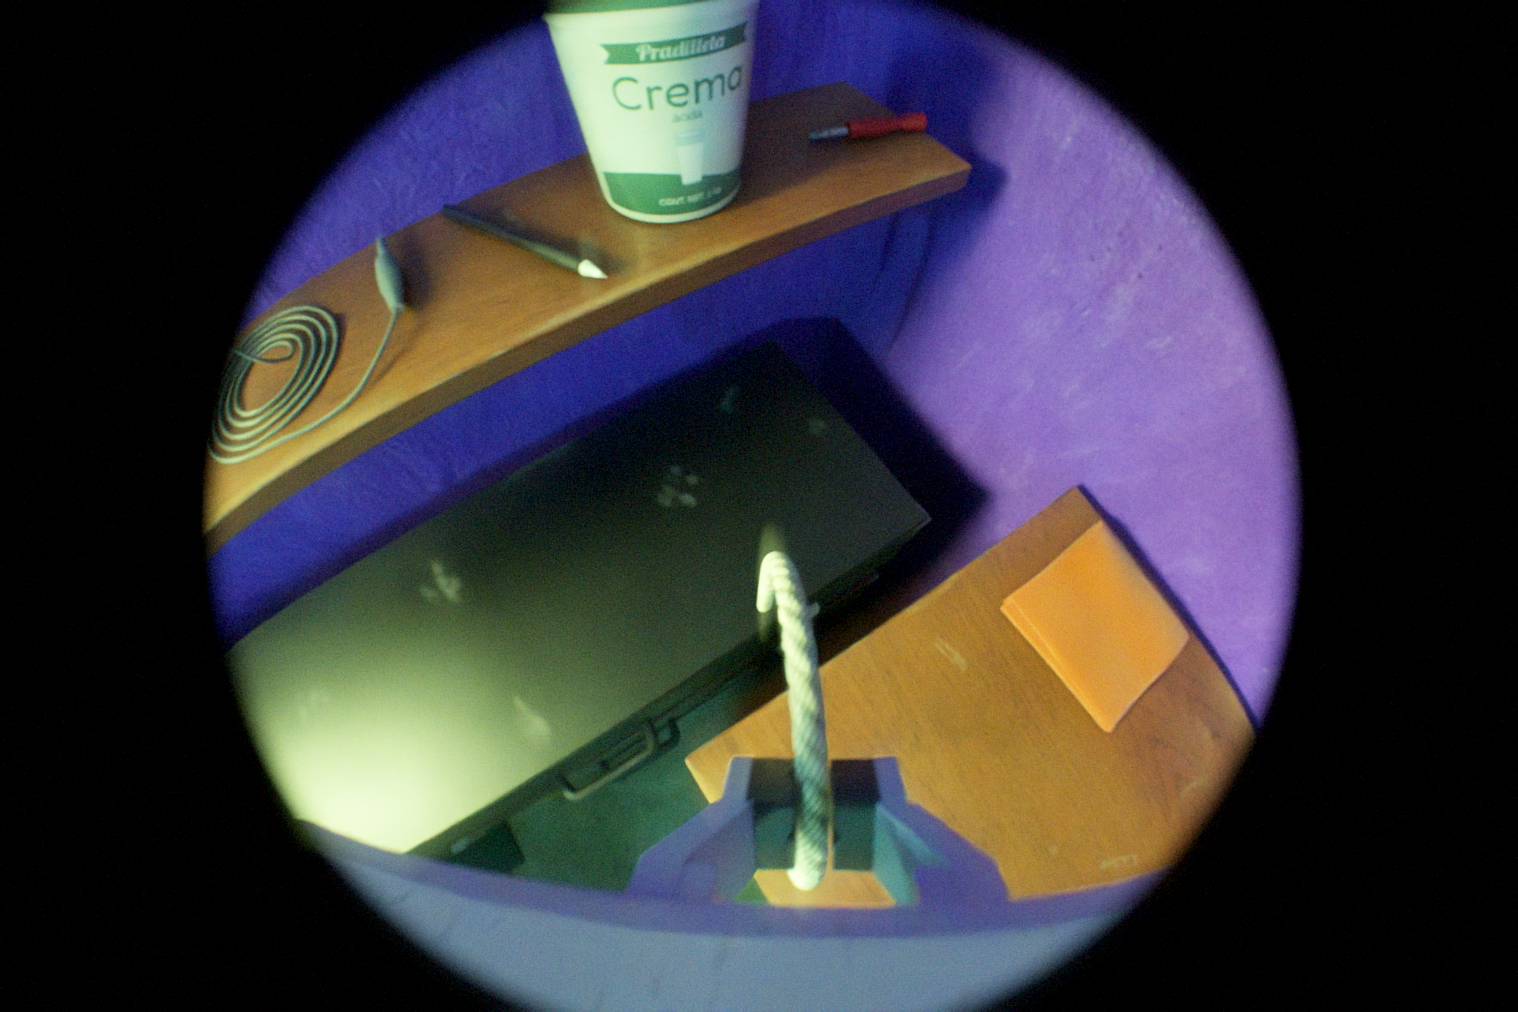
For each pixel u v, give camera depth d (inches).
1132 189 11.06
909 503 19.58
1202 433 12.96
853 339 26.93
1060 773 13.78
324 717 15.70
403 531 21.30
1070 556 16.07
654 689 16.63
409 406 9.36
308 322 10.08
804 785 3.79
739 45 7.98
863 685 14.78
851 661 15.05
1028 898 2.16
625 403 23.23
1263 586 12.89
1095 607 15.54
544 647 17.07
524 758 15.61
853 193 11.92
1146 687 14.64
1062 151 12.15
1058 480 19.26
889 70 15.14
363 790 14.84
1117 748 14.04
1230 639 14.88
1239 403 11.44
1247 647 14.25
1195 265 10.69
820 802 3.78
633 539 18.72
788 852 3.60
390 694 16.19
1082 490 18.38
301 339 9.76
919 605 15.78
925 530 30.87
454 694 16.31
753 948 2.00
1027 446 19.87
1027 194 13.98
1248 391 11.02
